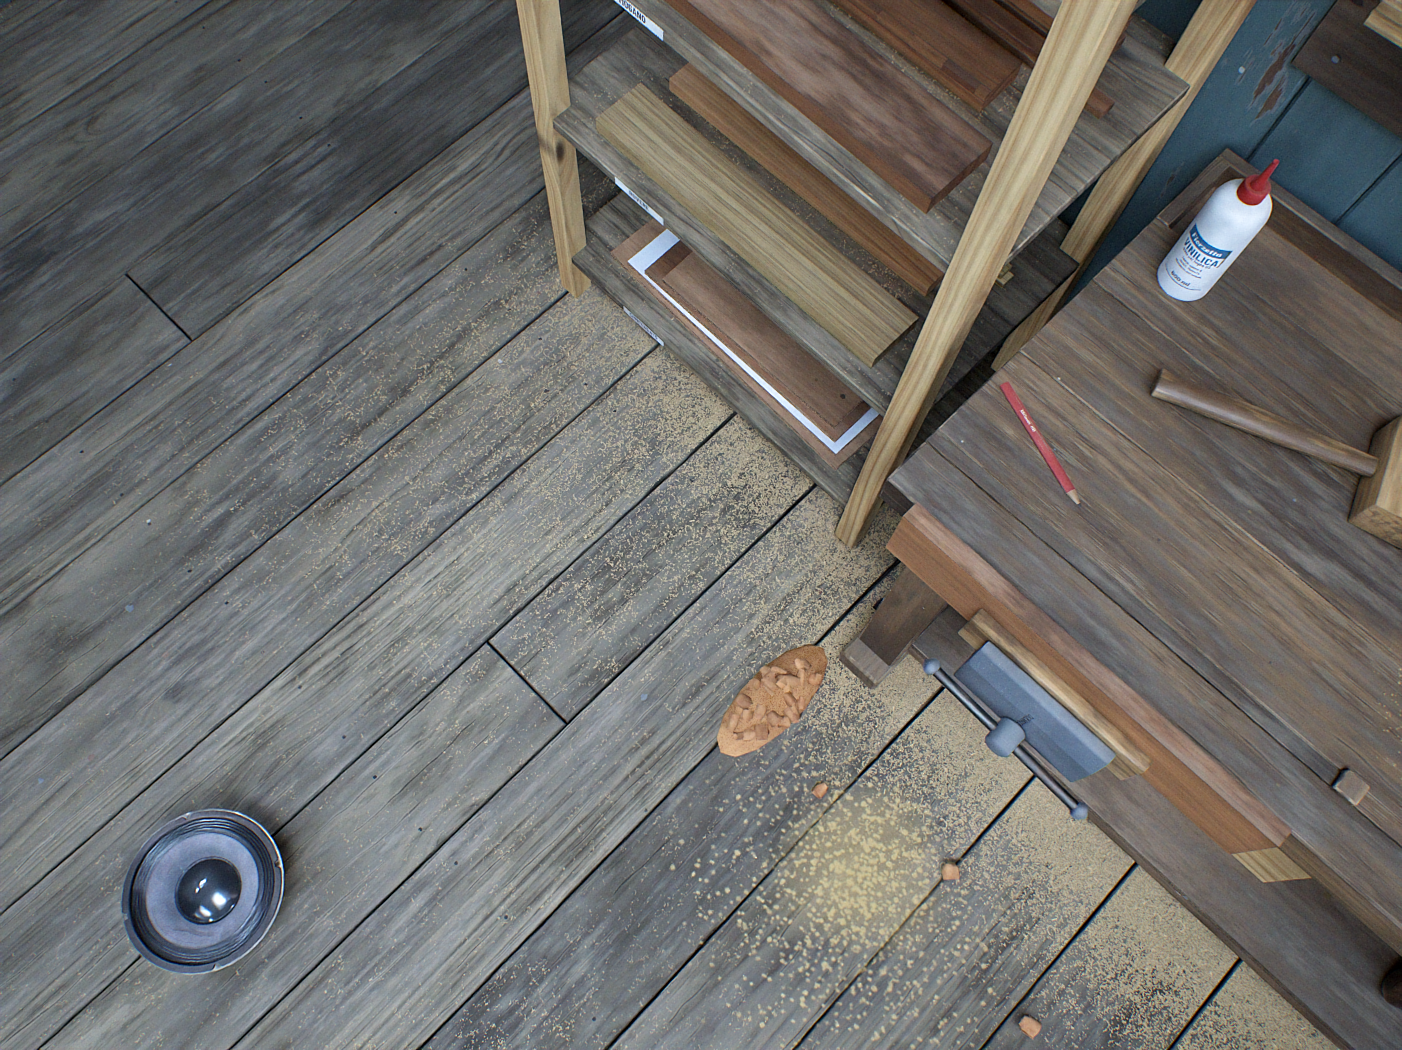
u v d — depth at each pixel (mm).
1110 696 1233
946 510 1352
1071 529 1347
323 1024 1950
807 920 2016
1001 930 2017
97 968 1974
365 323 2389
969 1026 1965
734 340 2168
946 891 2036
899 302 1764
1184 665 1296
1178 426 1393
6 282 2405
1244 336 1435
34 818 2053
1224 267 1379
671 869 2040
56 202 2471
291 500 2258
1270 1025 1975
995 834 2070
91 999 1962
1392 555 1343
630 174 1868
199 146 2524
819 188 1832
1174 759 1222
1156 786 1305
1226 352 1427
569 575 2216
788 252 1790
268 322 2386
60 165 2502
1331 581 1331
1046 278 1816
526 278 2432
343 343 2373
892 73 1411
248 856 1934
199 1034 1942
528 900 2019
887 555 2241
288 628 2173
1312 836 1237
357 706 2126
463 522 2249
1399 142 1388
